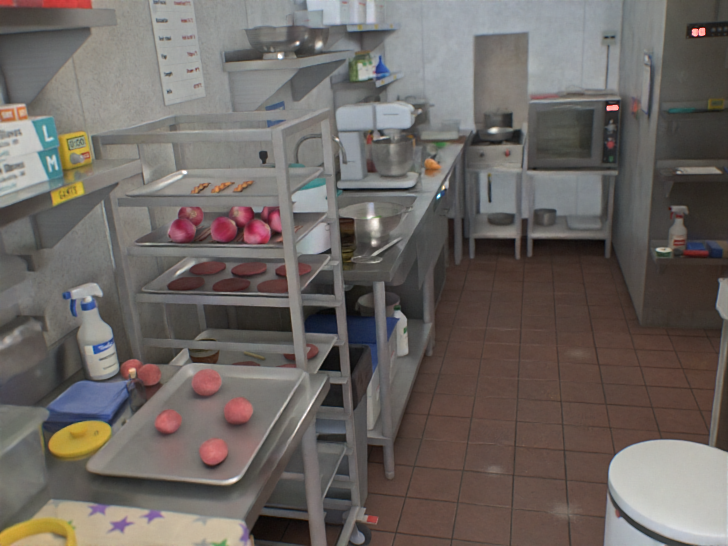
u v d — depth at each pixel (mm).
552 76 5272
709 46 3378
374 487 2695
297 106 3512
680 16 3364
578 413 3105
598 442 2884
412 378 3100
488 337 3917
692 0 3329
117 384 1671
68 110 1786
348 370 2183
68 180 1393
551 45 5201
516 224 5078
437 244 3888
